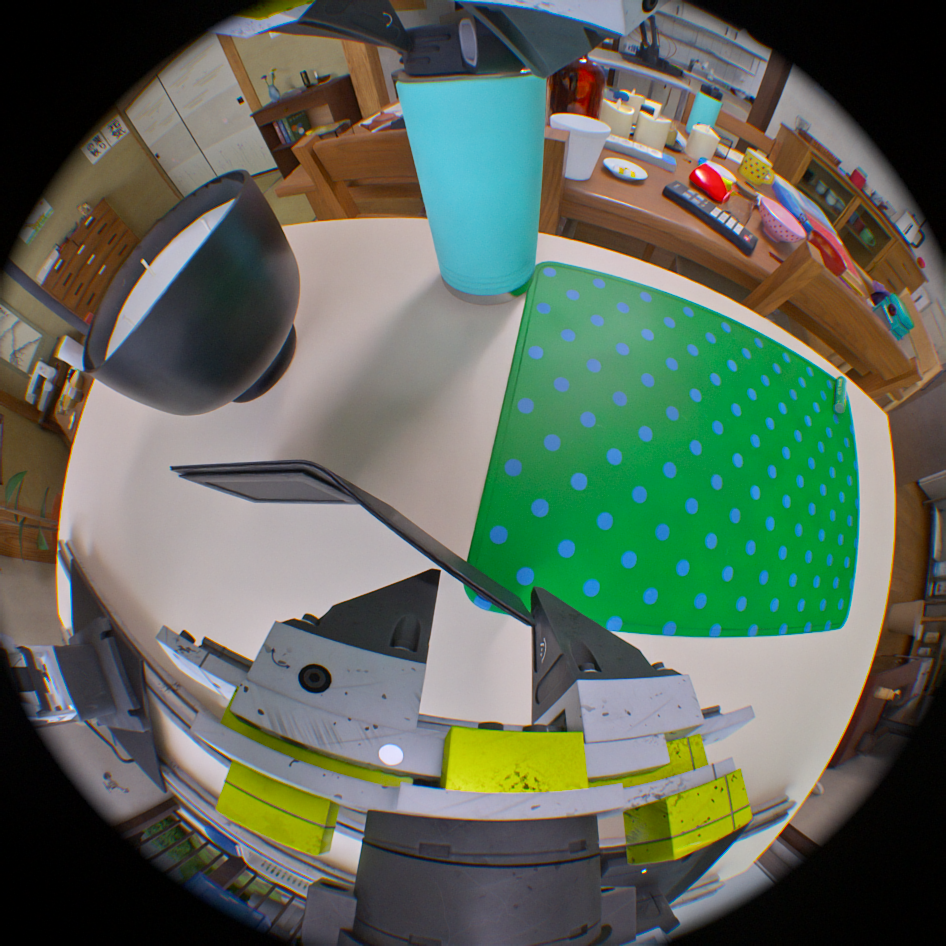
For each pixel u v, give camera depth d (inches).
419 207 51.62
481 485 8.52
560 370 9.06
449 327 9.62
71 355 27.93
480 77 2.80
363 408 9.17
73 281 33.18
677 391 8.77
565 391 8.91
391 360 9.47
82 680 4.05
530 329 9.41
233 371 6.41
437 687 7.41
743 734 6.09
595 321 9.40
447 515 8.40
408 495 8.56
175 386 5.31
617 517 8.10
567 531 8.10
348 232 11.13
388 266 10.41
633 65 24.66
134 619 7.91
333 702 2.36
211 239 3.86
